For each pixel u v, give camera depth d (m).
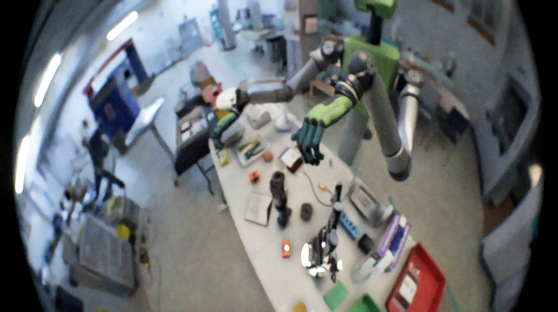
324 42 0.628
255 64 4.152
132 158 2.398
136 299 0.809
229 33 5.555
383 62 0.446
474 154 1.212
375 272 0.331
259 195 0.781
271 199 0.759
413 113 0.369
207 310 0.924
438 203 1.102
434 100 1.218
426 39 2.210
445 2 1.131
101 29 1.645
